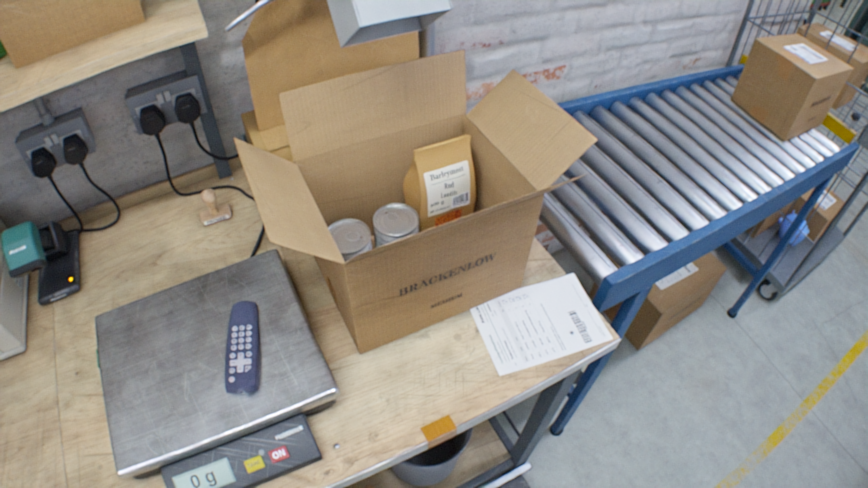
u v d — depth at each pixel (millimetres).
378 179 862
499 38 1218
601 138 1224
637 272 900
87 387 721
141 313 755
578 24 1307
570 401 1416
